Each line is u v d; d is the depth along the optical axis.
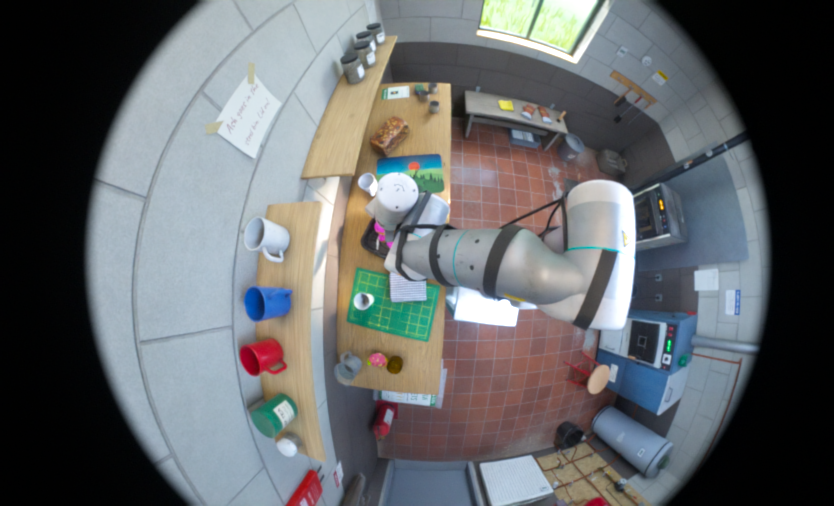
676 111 0.720
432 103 1.080
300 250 0.430
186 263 0.207
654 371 0.843
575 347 1.726
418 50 1.174
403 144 1.075
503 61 1.191
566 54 0.963
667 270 1.250
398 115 1.108
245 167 0.338
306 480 0.394
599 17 0.437
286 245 0.421
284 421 0.310
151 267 0.127
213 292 0.277
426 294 0.965
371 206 0.539
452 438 1.613
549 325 1.765
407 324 0.947
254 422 0.267
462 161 1.983
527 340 1.750
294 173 0.550
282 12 0.195
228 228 0.318
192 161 0.186
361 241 0.948
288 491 0.293
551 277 0.201
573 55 0.934
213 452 0.141
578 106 1.445
